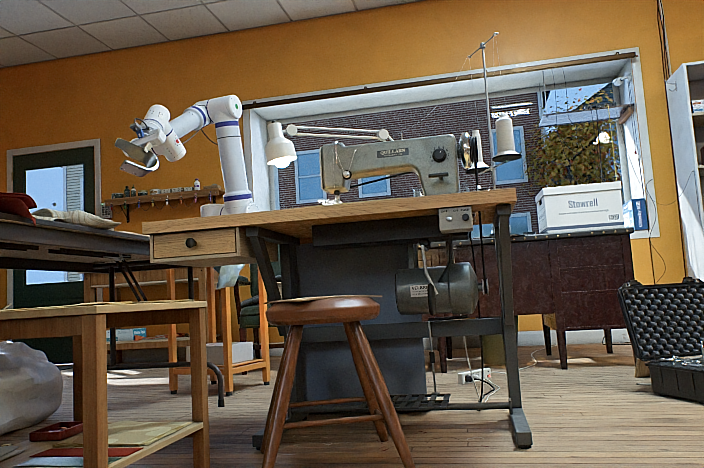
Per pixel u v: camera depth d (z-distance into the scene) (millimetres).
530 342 4690
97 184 5645
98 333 1128
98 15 5060
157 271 4905
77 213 1819
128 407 2866
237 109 3245
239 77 5436
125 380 3998
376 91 5072
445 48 5051
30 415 2484
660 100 4650
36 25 5171
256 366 3256
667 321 2553
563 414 2109
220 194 5366
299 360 2275
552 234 3298
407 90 5189
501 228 1817
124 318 1592
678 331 2548
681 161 4295
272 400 1799
